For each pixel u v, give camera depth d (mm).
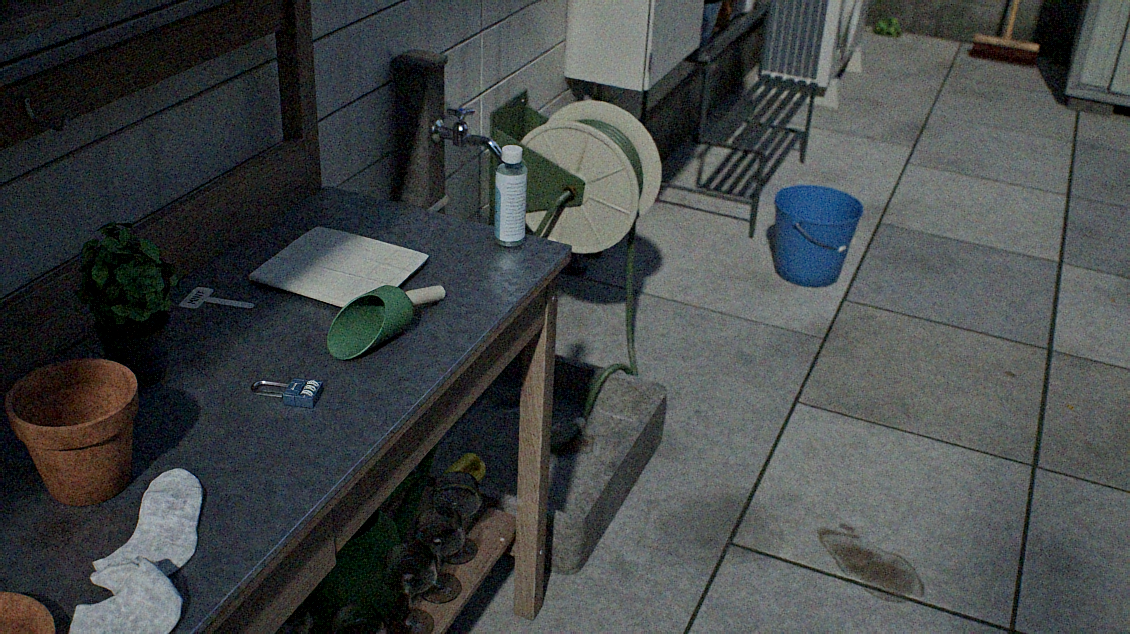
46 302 1487
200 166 1825
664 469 2709
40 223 1541
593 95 3391
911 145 4581
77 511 1270
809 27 4701
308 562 1353
